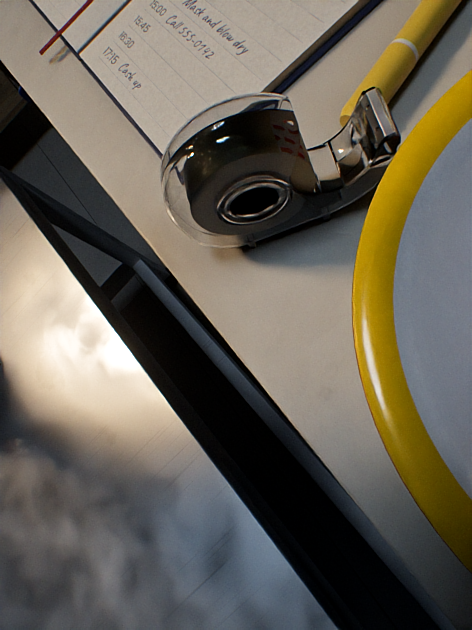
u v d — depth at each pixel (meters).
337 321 0.177
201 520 0.344
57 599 0.376
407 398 0.119
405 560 0.149
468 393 0.133
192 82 0.228
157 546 0.353
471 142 0.134
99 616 0.358
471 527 0.105
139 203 0.233
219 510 0.341
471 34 0.184
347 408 0.168
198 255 0.211
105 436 0.397
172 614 0.335
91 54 0.266
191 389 1.023
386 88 0.179
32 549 0.398
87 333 0.434
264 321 0.190
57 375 0.436
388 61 0.178
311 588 0.305
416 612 0.753
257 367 0.186
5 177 0.562
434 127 0.132
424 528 0.148
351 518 0.645
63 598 0.374
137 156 0.242
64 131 0.272
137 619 0.345
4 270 0.504
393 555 0.613
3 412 0.452
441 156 0.133
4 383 0.461
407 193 0.132
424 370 0.126
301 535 0.854
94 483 0.390
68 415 0.419
